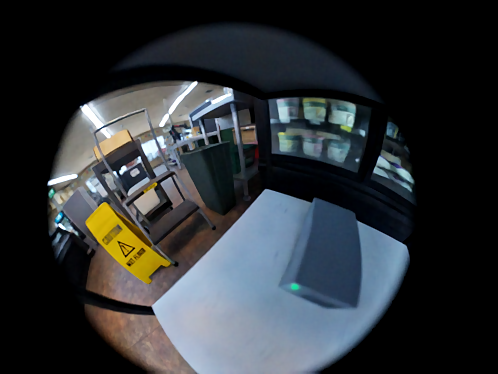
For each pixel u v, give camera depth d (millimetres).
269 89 245
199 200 1161
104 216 272
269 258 343
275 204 561
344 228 200
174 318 194
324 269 150
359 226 286
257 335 146
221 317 206
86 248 506
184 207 669
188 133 7676
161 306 223
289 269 253
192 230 819
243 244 413
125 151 425
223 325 184
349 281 99
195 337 147
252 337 143
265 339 130
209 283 304
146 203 802
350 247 153
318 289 124
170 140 3010
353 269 112
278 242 384
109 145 322
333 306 101
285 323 156
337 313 106
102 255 634
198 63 77
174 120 5559
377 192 238
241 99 438
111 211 305
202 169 591
